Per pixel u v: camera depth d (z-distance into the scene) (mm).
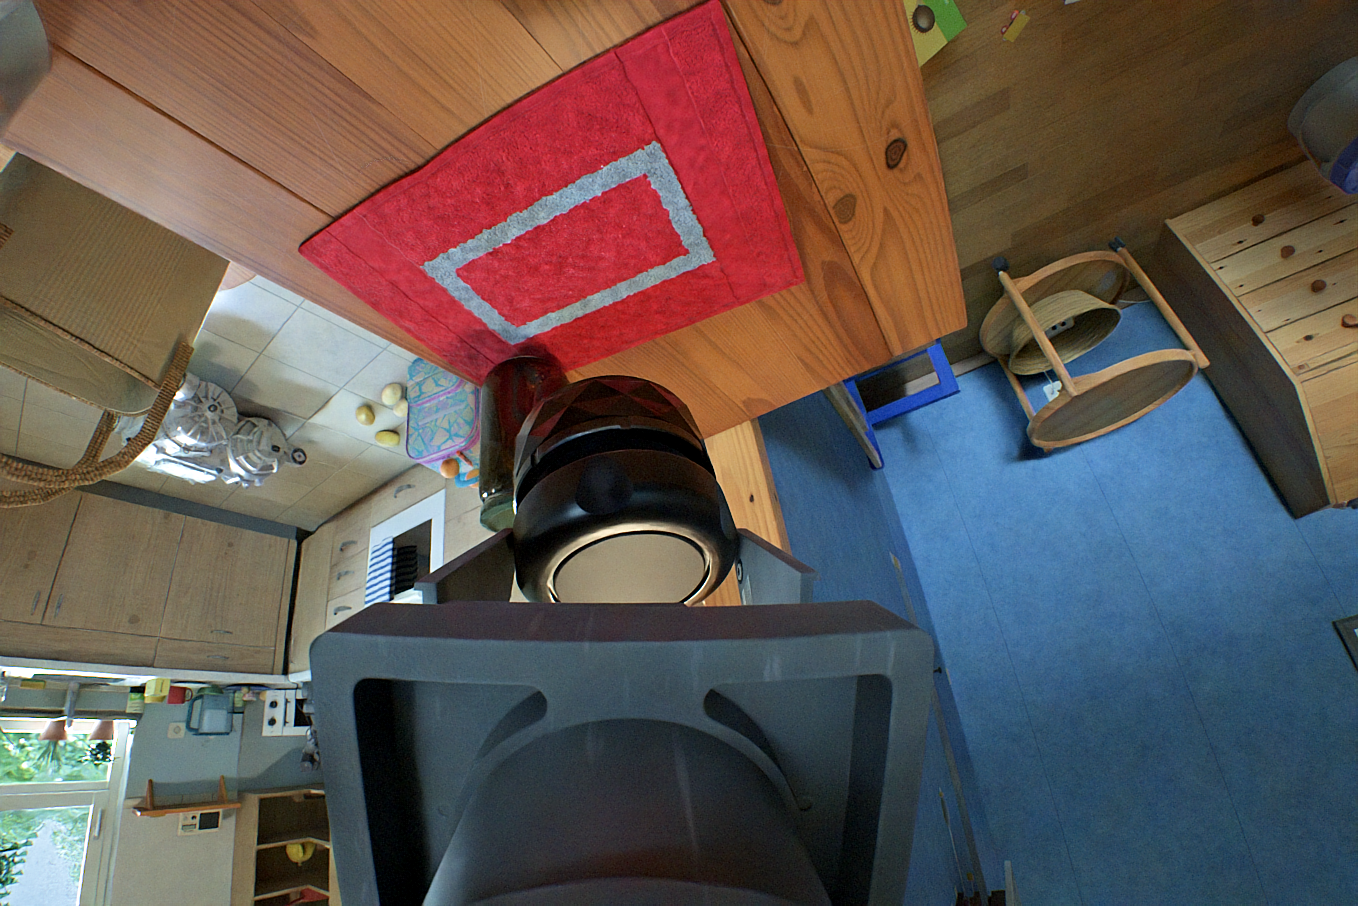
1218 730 1284
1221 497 1458
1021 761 1586
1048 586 1715
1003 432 1968
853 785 88
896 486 2168
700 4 235
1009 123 1135
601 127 289
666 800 55
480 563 132
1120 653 1515
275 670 2361
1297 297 1179
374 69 239
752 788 65
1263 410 1311
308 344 1536
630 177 323
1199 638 1390
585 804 54
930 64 998
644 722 73
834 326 497
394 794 84
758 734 84
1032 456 1877
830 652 76
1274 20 870
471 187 311
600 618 86
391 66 240
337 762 73
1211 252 1349
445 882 50
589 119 283
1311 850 1048
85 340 372
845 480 1161
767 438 704
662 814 52
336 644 73
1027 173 1276
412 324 413
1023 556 1796
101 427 452
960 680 1792
